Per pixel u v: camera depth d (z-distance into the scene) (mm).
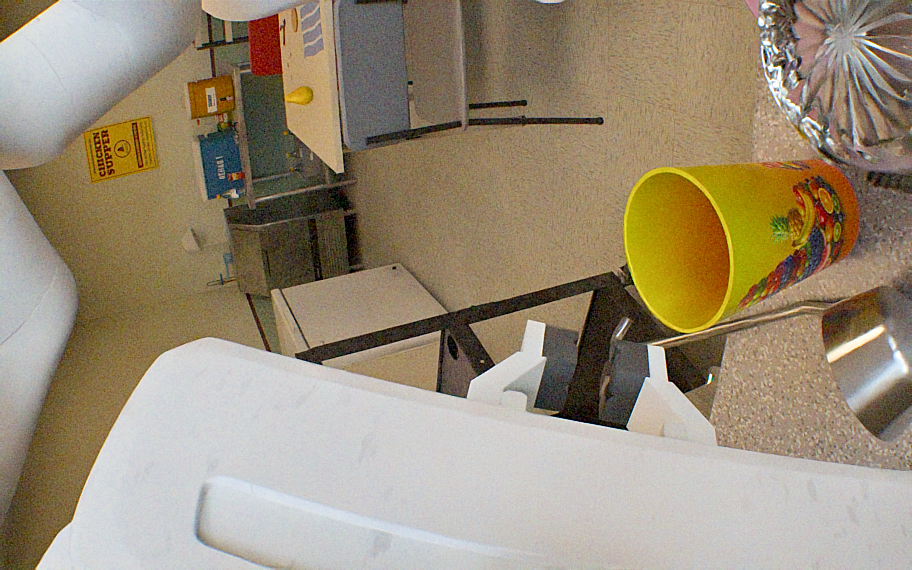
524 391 168
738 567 108
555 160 2305
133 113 4329
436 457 125
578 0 1942
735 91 1467
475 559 109
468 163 2966
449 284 3502
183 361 135
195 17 371
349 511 111
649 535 114
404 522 111
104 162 4345
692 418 154
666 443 135
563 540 111
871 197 316
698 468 129
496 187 2768
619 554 109
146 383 128
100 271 4651
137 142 4412
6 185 264
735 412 461
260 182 4999
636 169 1906
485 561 109
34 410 255
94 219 4482
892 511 120
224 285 5186
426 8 1918
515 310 1727
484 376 159
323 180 4734
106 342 4416
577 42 2010
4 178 265
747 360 440
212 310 4839
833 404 369
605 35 1872
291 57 2485
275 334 4500
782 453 419
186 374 132
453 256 3368
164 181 4641
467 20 2654
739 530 115
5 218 256
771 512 120
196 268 5022
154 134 4468
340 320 3442
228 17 439
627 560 108
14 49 285
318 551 105
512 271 2804
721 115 1534
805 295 379
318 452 121
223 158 4414
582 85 2048
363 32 1625
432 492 117
